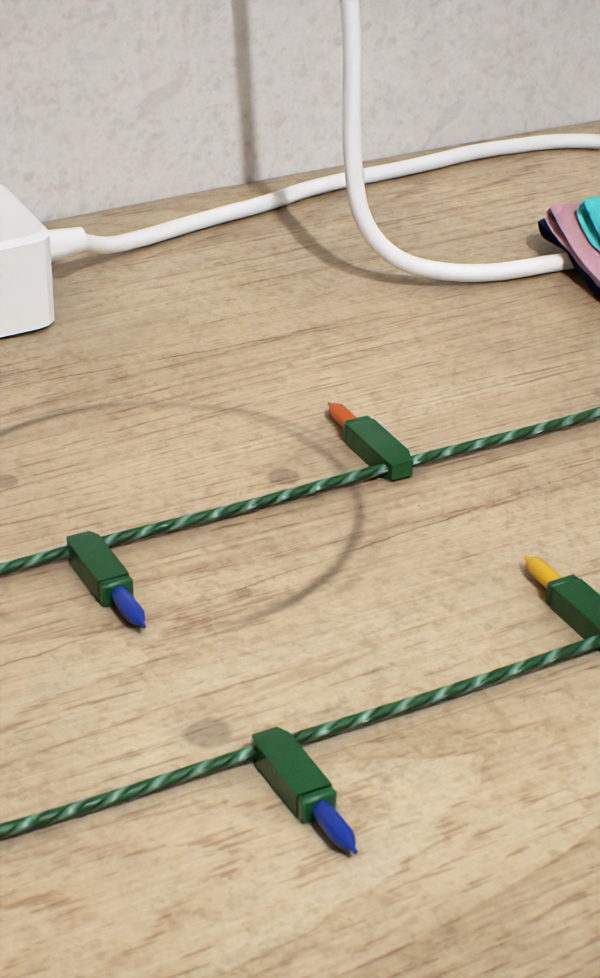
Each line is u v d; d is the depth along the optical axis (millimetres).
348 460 570
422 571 520
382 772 448
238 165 754
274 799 440
